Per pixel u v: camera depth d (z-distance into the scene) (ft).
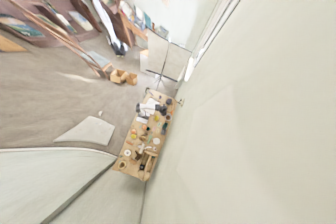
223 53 1.843
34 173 3.636
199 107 2.171
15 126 5.300
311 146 0.603
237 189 0.731
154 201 2.271
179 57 4.460
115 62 8.589
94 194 3.255
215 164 0.893
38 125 5.367
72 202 3.107
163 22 8.036
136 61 9.345
